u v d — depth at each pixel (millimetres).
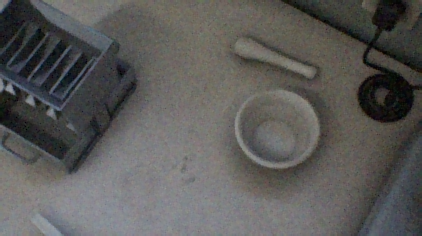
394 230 879
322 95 1114
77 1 1179
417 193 876
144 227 1030
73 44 962
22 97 1106
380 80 1118
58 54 981
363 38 1160
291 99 1045
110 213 1037
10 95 1075
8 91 1016
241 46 1110
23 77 963
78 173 1061
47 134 1082
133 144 1080
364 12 1096
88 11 1172
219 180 1058
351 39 1154
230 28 1161
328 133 1089
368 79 1118
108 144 1080
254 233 1027
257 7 1177
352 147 1080
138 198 1047
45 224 997
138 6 1176
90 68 908
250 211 1040
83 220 1033
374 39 1027
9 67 946
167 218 1035
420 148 922
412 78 1127
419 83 1124
